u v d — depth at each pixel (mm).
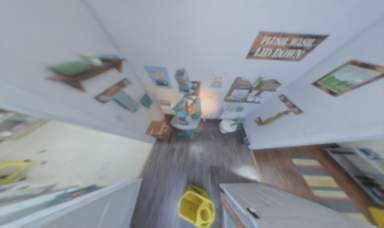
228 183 1525
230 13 653
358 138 697
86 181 1455
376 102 625
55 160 1648
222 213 1236
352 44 751
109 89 856
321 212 753
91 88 725
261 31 729
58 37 536
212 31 753
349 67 750
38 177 1463
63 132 2059
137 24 735
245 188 1308
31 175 1477
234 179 1570
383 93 604
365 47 689
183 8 642
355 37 739
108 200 898
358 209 1371
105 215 858
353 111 713
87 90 701
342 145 1966
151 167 1641
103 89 817
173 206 1301
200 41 823
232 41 811
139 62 1047
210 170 1652
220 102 1743
